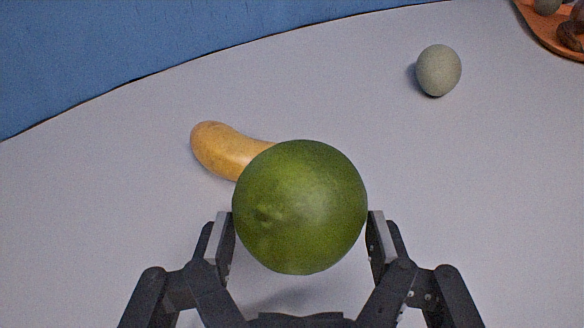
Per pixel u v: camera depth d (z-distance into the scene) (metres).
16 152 0.344
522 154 0.337
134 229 0.279
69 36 0.334
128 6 0.358
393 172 0.321
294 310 0.236
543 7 0.607
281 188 0.148
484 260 0.256
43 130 0.370
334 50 0.467
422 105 0.388
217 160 0.286
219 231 0.157
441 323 0.126
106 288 0.240
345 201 0.151
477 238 0.271
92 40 0.358
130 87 0.420
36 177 0.317
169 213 0.291
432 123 0.368
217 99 0.395
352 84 0.413
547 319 0.214
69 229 0.275
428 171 0.322
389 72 0.432
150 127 0.366
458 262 0.257
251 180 0.157
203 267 0.135
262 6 0.460
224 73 0.431
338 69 0.435
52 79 0.358
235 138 0.292
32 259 0.251
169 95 0.404
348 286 0.248
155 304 0.115
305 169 0.151
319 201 0.146
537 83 0.437
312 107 0.384
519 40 0.533
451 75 0.361
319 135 0.354
